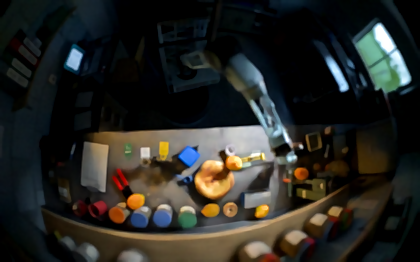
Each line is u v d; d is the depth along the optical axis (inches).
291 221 14.72
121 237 12.22
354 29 39.71
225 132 33.53
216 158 32.05
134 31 79.25
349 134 37.66
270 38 91.35
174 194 29.38
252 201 28.10
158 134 31.75
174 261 12.28
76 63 35.81
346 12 38.11
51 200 23.23
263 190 31.34
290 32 92.02
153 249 12.41
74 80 38.19
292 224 14.62
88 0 37.32
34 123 23.15
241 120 72.77
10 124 12.32
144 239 12.60
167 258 12.29
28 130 20.34
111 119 47.52
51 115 31.76
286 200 31.53
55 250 8.23
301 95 82.20
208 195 28.58
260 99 19.14
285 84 82.04
